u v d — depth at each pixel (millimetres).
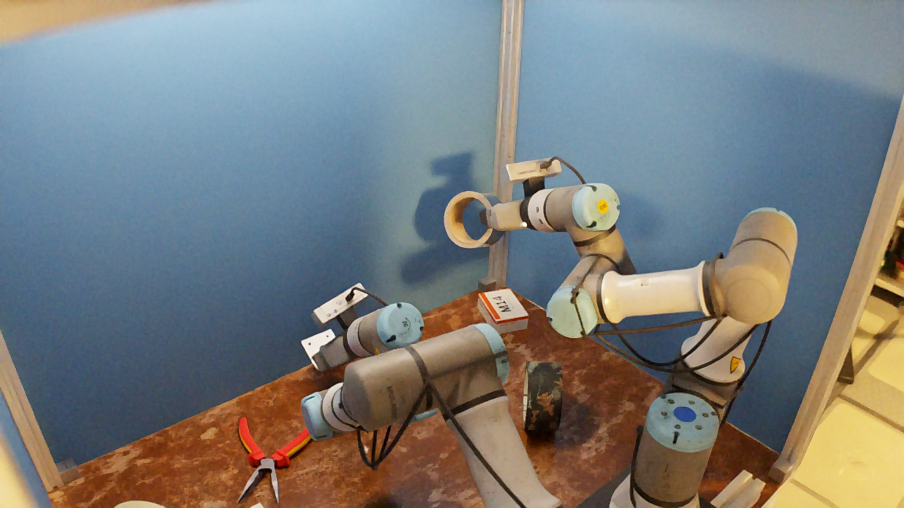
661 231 1167
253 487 1042
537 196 996
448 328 1412
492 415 730
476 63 1266
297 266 1191
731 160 1018
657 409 845
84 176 890
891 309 2844
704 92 1017
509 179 1011
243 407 1197
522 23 1257
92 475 1041
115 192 929
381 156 1213
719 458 1102
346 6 1046
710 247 1098
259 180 1075
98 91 858
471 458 727
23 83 790
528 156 1363
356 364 722
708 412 839
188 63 923
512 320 1390
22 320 906
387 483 1059
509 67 1283
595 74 1170
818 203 928
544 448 1127
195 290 1078
